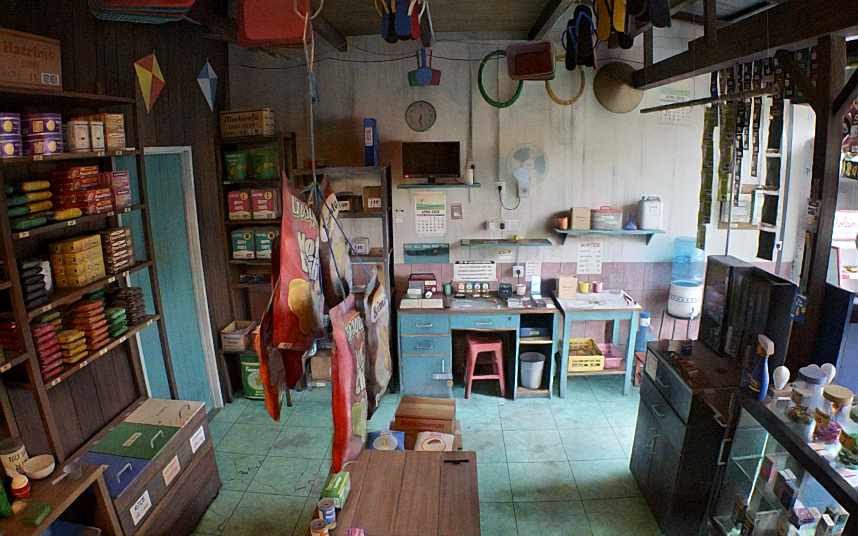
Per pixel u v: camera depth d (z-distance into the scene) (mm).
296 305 571
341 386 571
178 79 3154
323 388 4229
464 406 3885
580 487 2831
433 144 3861
